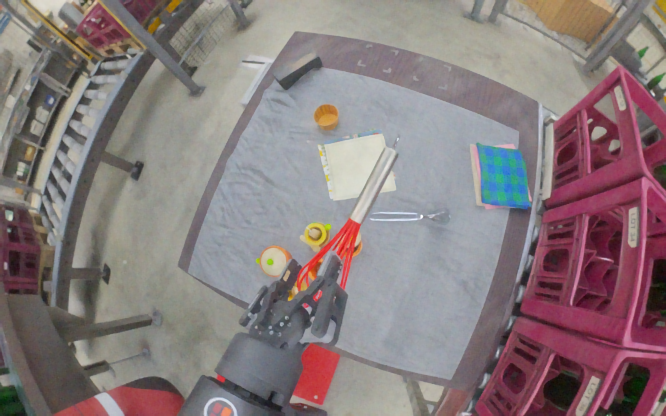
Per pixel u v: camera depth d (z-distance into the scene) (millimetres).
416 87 662
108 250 1427
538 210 559
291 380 170
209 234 641
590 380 186
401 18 1523
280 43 1586
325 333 179
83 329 662
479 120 619
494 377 458
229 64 1608
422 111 642
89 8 1694
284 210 628
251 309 256
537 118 600
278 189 642
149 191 1464
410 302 547
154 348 1223
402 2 1569
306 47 743
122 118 1711
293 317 208
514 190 555
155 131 1578
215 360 1173
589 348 223
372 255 580
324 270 247
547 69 1310
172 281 1303
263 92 720
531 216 551
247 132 688
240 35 1680
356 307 559
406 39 1468
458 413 465
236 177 665
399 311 546
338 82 692
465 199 581
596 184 335
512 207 557
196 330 1223
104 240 1453
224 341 1194
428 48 1433
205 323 1226
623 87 236
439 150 614
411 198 597
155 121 1604
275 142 670
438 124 629
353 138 643
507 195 555
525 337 428
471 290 534
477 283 535
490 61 1366
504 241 547
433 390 1017
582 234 357
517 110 612
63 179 1082
